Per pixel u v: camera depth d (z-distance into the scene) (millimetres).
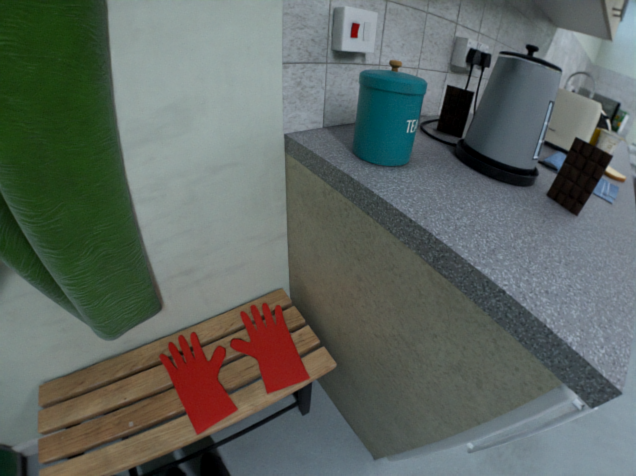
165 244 507
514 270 245
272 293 768
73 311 385
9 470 420
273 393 542
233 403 511
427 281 316
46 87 211
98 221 340
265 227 641
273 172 562
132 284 437
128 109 334
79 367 525
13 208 230
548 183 436
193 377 547
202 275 611
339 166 408
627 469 512
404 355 408
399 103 351
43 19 170
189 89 371
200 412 486
